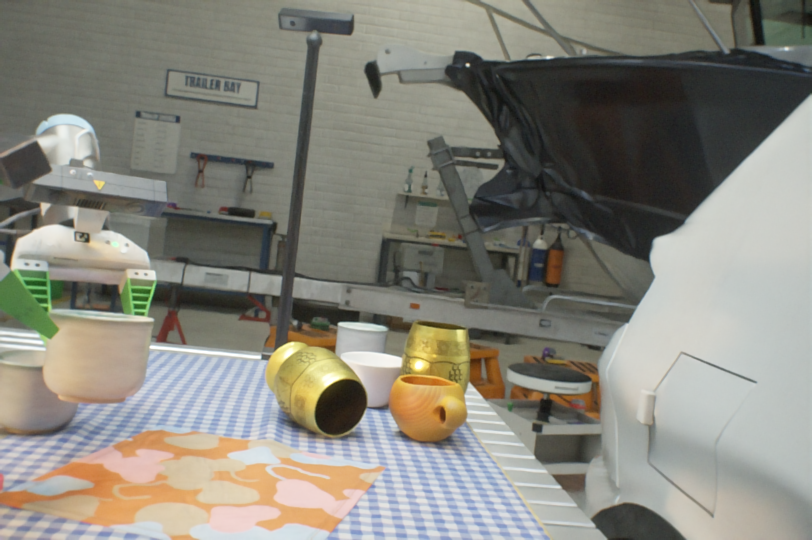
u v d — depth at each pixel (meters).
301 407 0.873
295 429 0.911
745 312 0.856
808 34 8.082
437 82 5.018
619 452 1.045
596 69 4.338
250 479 0.723
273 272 4.971
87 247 0.753
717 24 7.983
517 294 5.107
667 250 1.148
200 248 7.637
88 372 0.633
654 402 0.920
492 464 0.865
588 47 6.064
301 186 1.312
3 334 1.263
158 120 7.513
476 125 7.816
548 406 3.281
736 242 0.950
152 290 0.762
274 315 5.107
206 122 7.565
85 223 0.750
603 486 1.136
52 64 7.396
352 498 0.706
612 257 5.101
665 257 1.140
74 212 0.759
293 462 0.787
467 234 5.044
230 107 7.577
